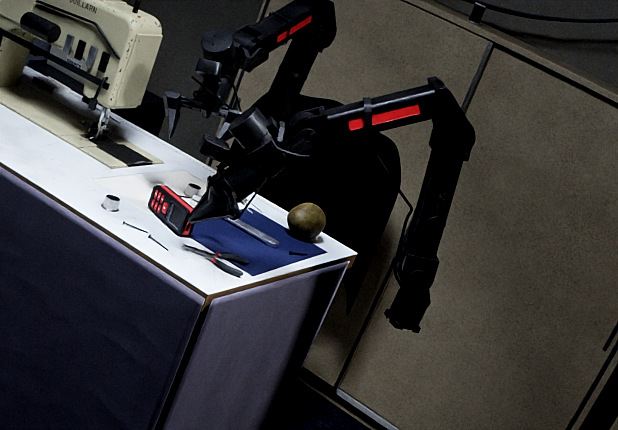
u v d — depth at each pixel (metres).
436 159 1.659
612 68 2.550
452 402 2.931
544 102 2.542
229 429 2.079
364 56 2.837
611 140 2.446
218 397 1.945
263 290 1.825
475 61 2.622
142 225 1.872
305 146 1.667
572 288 2.613
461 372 2.891
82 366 1.915
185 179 2.159
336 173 2.636
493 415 2.852
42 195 1.882
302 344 2.115
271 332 1.959
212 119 3.466
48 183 1.917
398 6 2.727
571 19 2.473
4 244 1.978
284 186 2.834
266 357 2.009
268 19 1.999
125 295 1.806
